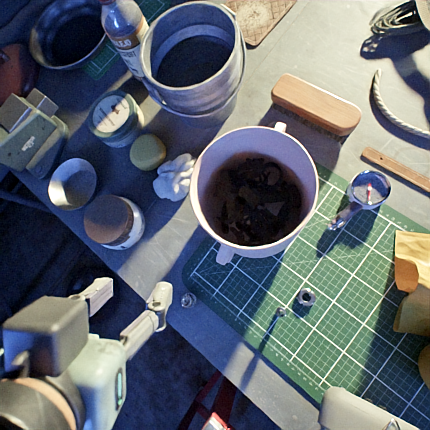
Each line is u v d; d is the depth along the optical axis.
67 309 0.115
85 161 0.538
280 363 0.420
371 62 0.487
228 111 0.504
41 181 0.584
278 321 0.432
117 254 0.514
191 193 0.340
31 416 0.087
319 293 0.428
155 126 0.552
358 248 0.429
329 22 0.519
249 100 0.521
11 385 0.093
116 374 0.119
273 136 0.343
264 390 0.419
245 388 0.425
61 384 0.104
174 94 0.405
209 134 0.524
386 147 0.453
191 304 0.437
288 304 0.434
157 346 1.403
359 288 0.418
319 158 0.472
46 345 0.102
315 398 0.401
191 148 0.526
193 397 1.320
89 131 0.583
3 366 0.112
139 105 0.570
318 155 0.473
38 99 0.541
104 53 0.615
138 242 0.510
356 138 0.466
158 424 1.328
